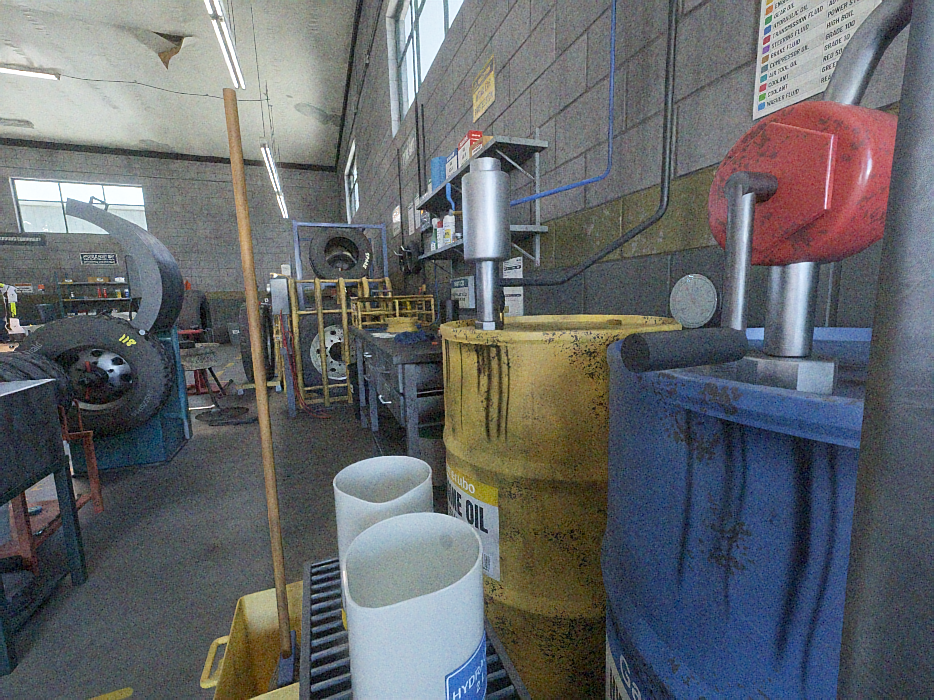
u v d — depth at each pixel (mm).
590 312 1535
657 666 395
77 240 9855
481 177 885
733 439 310
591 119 1451
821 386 339
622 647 474
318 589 641
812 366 337
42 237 9629
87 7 5665
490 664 504
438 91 2953
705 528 339
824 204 298
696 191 1087
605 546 553
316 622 579
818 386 339
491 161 900
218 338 11111
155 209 10300
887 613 51
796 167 313
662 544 386
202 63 6887
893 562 50
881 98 738
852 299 797
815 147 301
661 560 389
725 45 990
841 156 294
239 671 1031
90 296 10063
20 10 5696
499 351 814
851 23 767
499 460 848
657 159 1198
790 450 280
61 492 1604
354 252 5634
